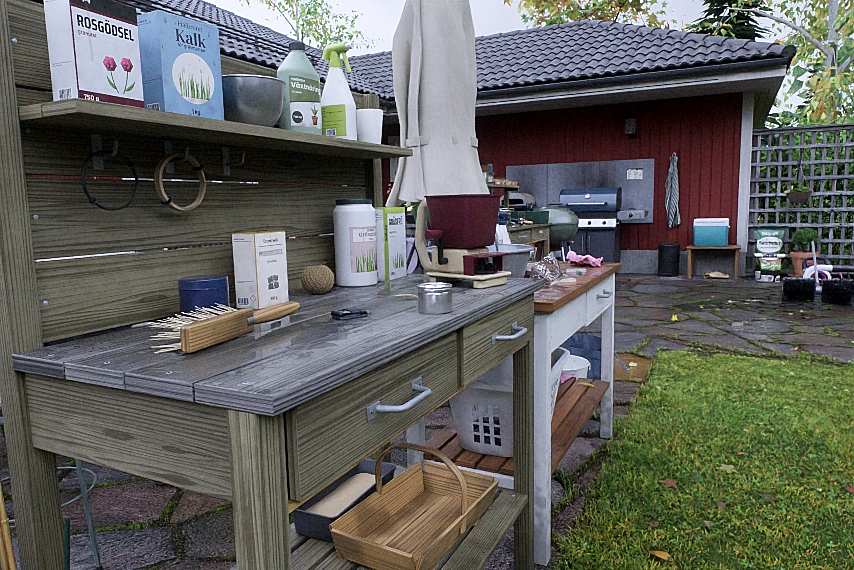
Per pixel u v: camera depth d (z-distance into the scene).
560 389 2.503
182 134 1.037
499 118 9.232
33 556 0.887
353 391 0.787
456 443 1.963
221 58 1.203
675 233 8.300
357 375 0.773
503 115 9.198
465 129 2.974
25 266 0.857
